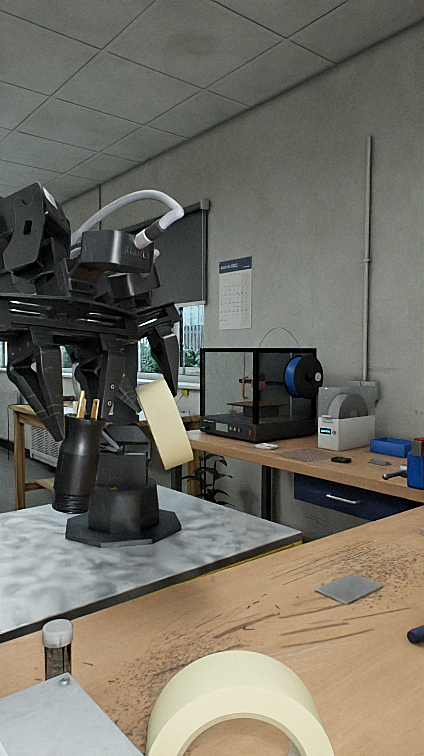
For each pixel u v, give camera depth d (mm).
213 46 2524
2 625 653
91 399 494
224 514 1090
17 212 487
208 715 319
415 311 2399
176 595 691
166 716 324
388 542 884
